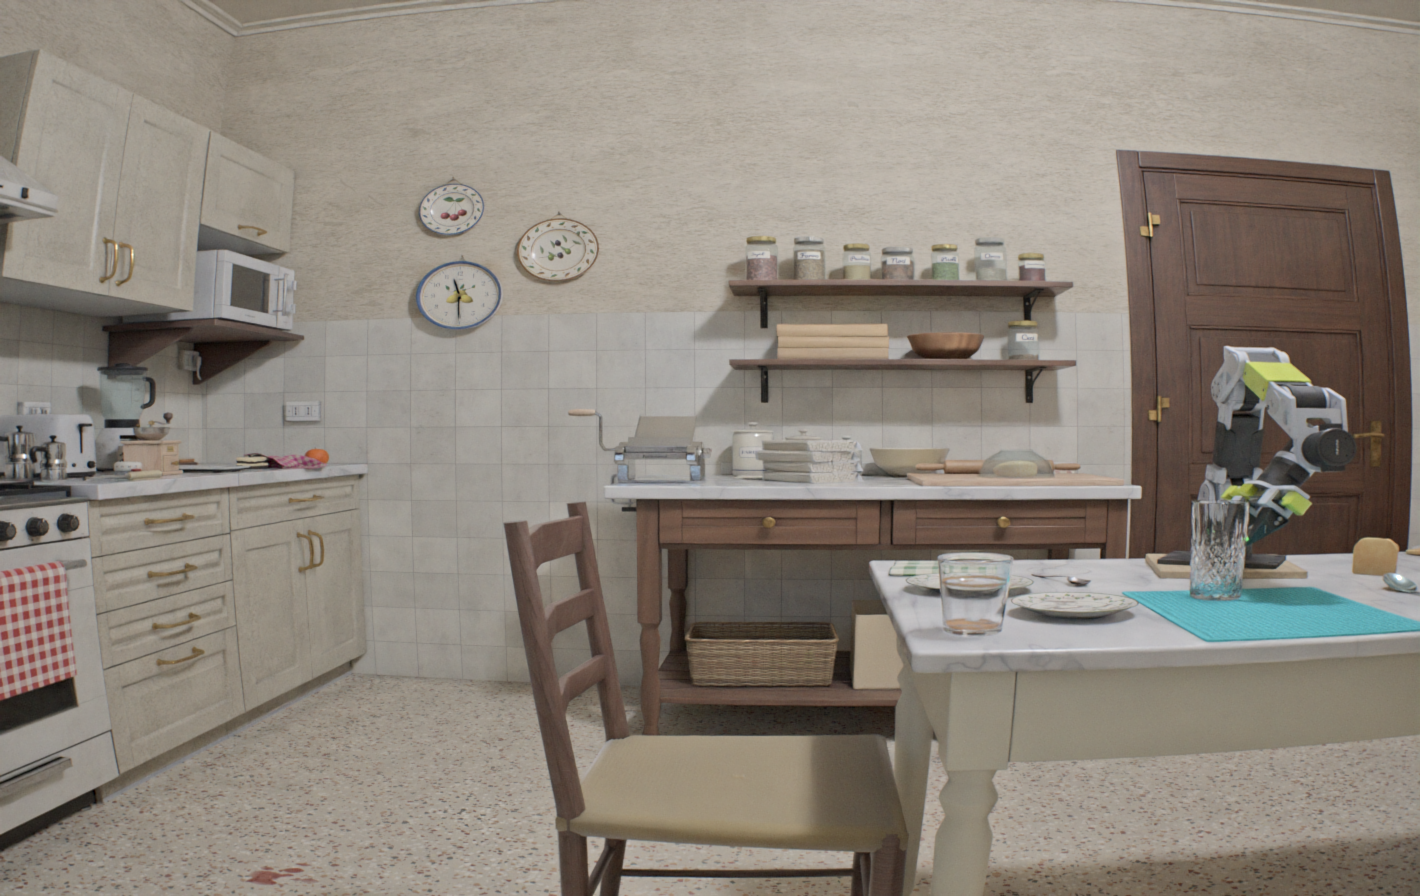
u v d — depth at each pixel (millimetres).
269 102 3449
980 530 2577
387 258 3416
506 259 3376
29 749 1719
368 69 3408
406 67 3394
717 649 2791
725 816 1192
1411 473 3079
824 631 3032
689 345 3325
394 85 3400
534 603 1199
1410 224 3061
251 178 3127
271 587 2808
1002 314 3225
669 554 3273
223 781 2256
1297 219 3113
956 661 972
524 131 3358
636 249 3333
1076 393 3209
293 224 3448
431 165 3393
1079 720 1005
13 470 2115
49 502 1858
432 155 3392
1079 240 3191
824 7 3246
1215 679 990
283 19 3387
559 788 1199
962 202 3225
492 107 3367
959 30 3203
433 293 3373
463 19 3369
